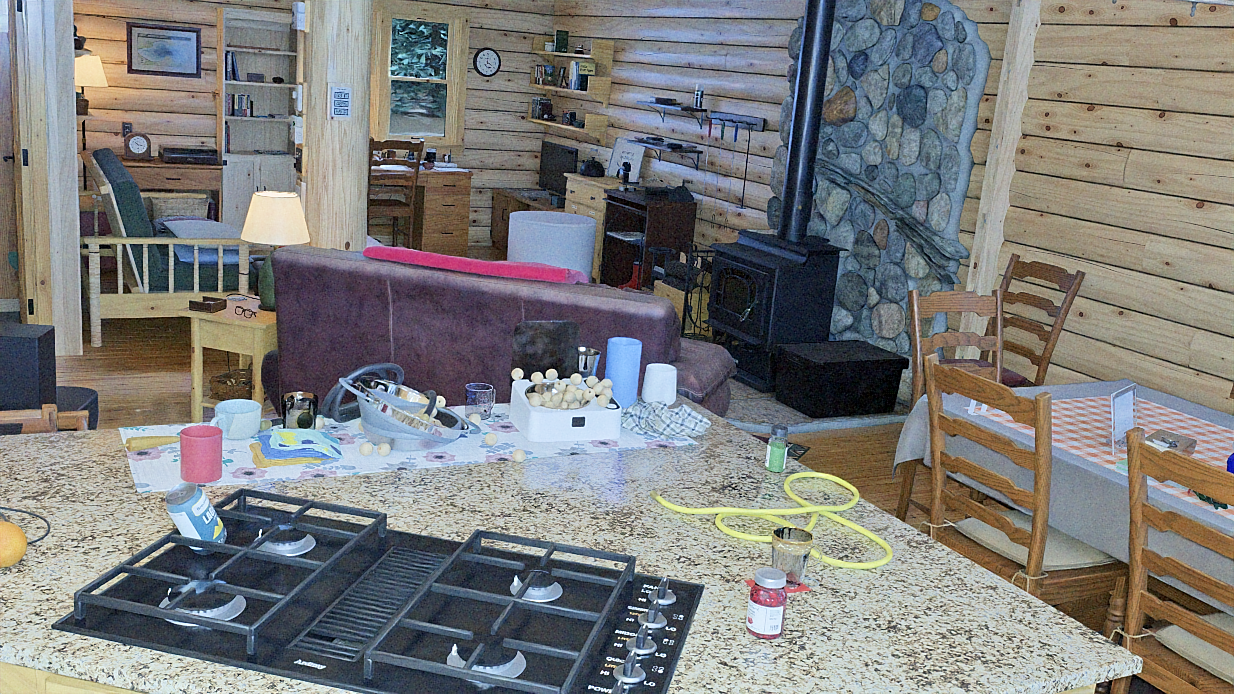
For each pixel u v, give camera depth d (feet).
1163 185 16.791
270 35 31.437
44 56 19.251
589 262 28.669
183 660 5.481
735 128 26.101
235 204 31.177
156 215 26.139
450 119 34.540
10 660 5.487
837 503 8.264
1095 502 11.001
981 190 19.915
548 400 9.359
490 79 34.646
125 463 7.834
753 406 20.617
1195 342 16.408
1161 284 16.890
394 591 6.297
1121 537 10.754
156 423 17.530
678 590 6.612
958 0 20.213
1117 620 11.377
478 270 14.053
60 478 7.486
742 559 7.173
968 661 6.142
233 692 5.258
